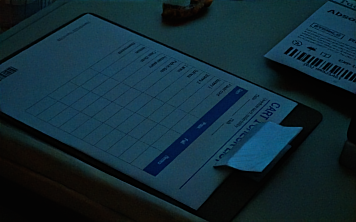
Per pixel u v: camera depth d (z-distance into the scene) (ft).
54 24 3.128
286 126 2.755
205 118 2.728
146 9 3.318
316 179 2.560
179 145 2.590
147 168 2.477
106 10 3.269
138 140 2.584
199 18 3.313
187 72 2.946
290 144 2.675
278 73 3.046
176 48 3.098
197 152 2.572
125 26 3.184
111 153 2.514
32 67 2.844
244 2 3.479
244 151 2.552
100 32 3.097
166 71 2.933
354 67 3.028
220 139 2.643
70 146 2.516
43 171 2.402
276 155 2.502
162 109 2.738
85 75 2.846
